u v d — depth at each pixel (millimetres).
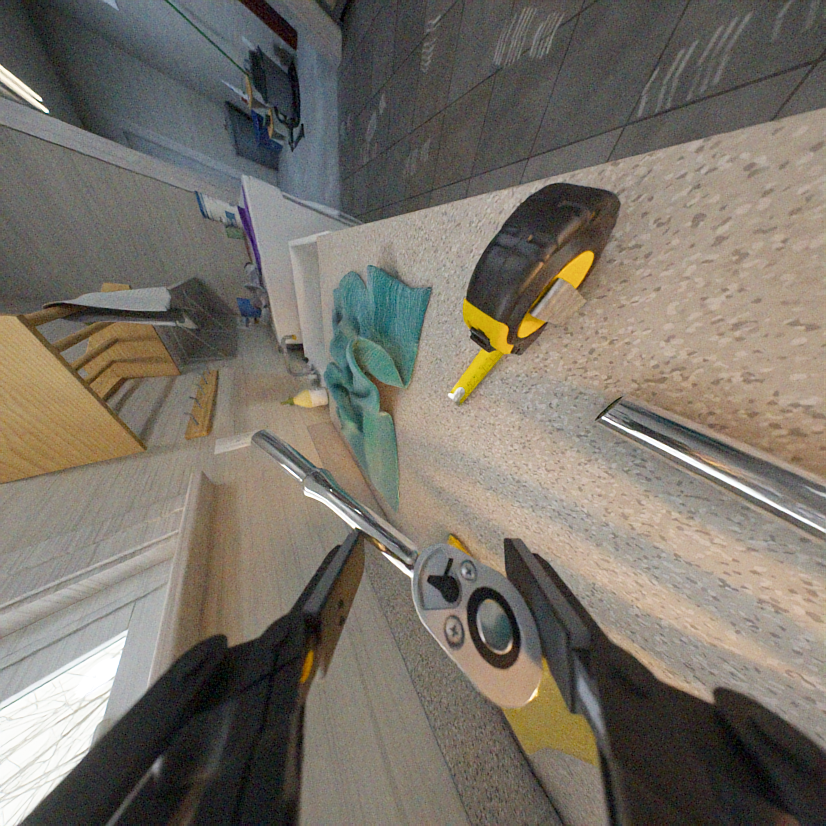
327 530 420
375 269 217
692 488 90
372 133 1365
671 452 80
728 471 70
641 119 525
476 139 853
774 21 386
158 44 2261
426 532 310
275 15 1782
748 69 413
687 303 80
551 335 120
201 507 371
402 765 226
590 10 551
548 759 204
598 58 558
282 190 3598
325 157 1991
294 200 809
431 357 210
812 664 76
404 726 246
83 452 425
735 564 85
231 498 437
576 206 63
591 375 109
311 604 56
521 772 227
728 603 89
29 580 280
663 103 495
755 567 81
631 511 109
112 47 2396
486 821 201
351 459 578
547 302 75
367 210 1615
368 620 318
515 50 691
